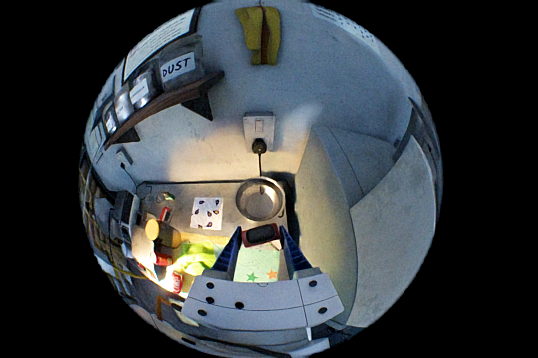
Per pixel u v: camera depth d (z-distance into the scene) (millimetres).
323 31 87
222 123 392
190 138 426
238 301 52
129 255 255
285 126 414
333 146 293
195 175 622
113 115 105
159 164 523
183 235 471
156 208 535
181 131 392
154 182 659
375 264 87
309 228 394
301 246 460
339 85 258
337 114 354
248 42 154
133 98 112
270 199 581
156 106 136
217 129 410
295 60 216
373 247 108
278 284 68
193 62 130
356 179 235
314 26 78
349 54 136
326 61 197
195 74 156
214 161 545
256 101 334
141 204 537
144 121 302
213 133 422
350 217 189
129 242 337
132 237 333
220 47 171
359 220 160
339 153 279
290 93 310
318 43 145
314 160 357
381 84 169
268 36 146
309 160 396
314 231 351
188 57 112
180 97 139
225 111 355
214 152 500
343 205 215
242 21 84
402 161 69
